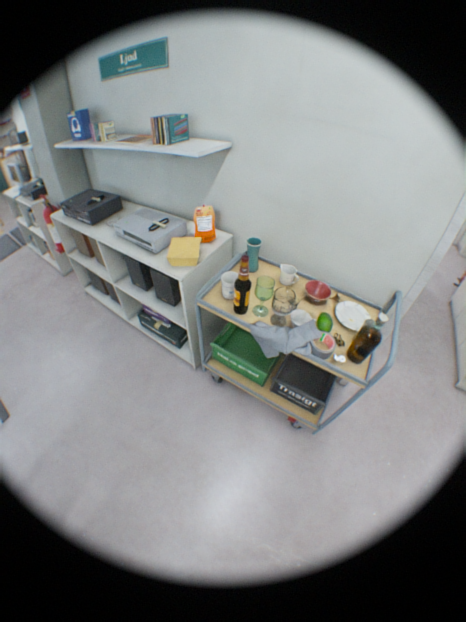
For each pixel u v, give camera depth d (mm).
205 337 1596
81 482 1108
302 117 780
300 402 1232
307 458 1262
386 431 1333
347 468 1198
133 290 1558
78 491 1067
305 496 1107
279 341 889
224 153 1061
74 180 1686
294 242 1158
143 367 1687
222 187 1191
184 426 1406
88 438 1302
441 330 1915
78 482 1105
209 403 1517
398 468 1151
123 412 1446
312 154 853
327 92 672
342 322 959
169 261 1102
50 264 2543
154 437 1347
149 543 919
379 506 1010
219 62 778
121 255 1564
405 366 1672
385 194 784
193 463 1250
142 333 1899
